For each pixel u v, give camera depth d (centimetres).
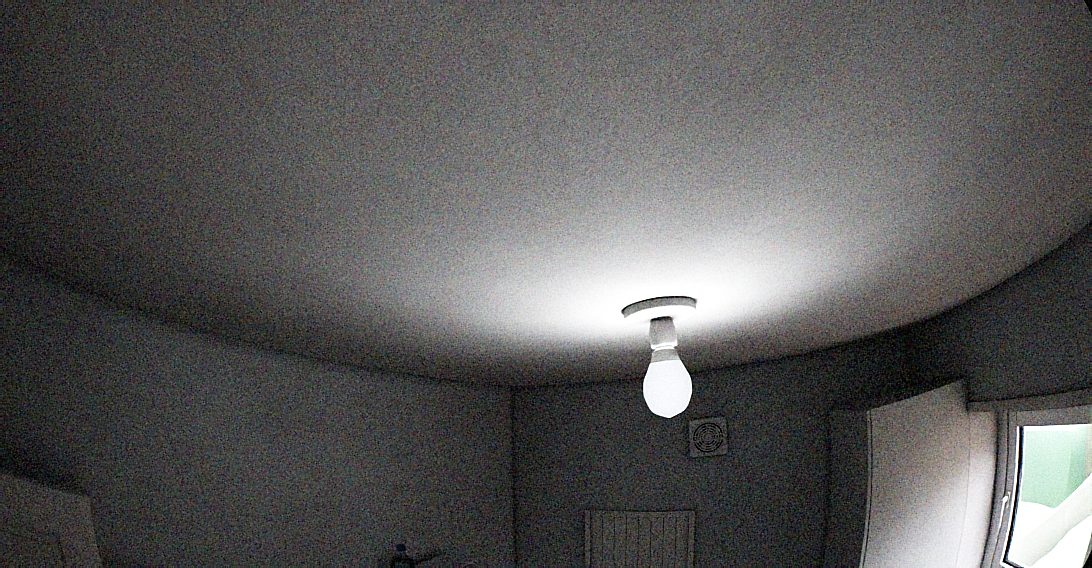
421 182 17.8
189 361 59.0
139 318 46.7
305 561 70.1
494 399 191.2
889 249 25.1
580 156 16.3
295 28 8.0
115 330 39.3
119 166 10.1
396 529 108.1
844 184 16.4
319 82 10.6
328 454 93.8
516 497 185.5
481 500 159.6
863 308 51.8
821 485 113.5
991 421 45.2
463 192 19.0
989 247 21.4
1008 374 35.4
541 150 15.9
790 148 14.3
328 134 13.4
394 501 112.3
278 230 21.3
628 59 10.8
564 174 17.7
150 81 6.8
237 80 9.1
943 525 44.5
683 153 15.7
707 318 50.0
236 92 9.6
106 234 16.4
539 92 12.5
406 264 28.4
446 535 130.4
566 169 17.3
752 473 134.0
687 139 14.7
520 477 188.9
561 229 23.4
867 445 79.5
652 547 141.6
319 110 12.0
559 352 76.2
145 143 9.8
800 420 131.0
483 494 162.4
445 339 60.6
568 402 191.8
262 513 65.0
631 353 82.2
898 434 73.0
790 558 105.9
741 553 119.9
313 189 17.3
